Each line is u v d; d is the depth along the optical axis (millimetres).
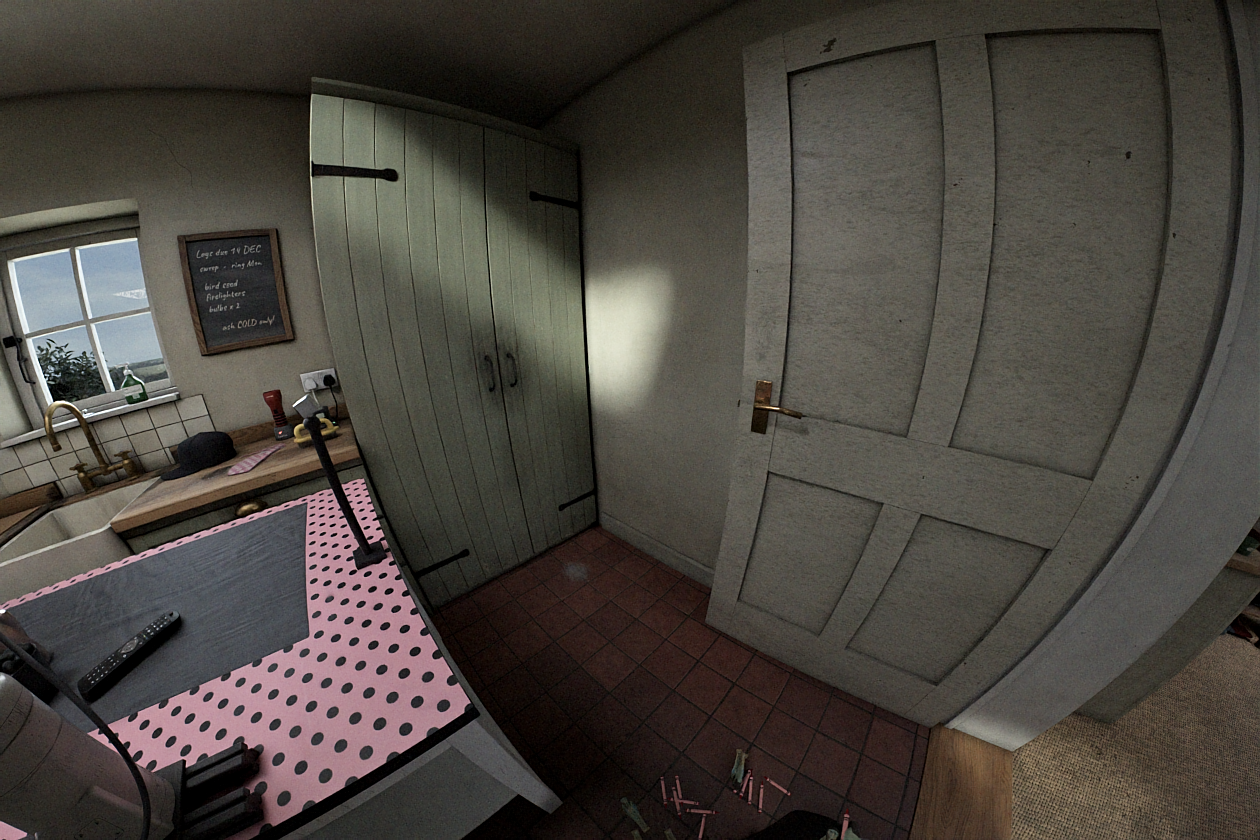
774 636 965
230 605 334
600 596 1355
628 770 668
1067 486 362
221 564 412
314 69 553
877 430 623
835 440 685
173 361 648
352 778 179
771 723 768
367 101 575
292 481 726
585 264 1339
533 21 604
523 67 818
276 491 695
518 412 1305
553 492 1554
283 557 467
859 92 397
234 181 620
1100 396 304
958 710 585
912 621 644
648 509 1538
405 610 403
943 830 350
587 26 646
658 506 1481
